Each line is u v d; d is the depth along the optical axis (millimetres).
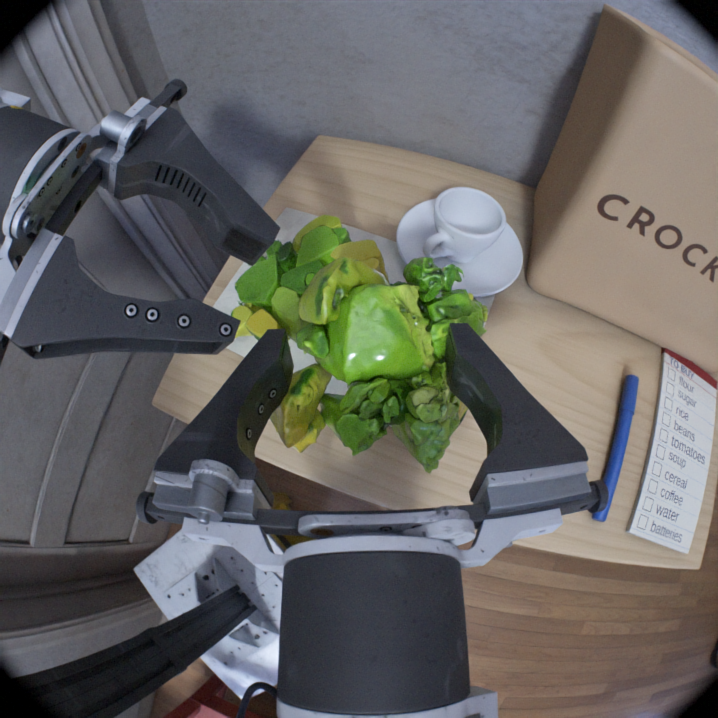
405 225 335
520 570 954
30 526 435
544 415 128
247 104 410
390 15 245
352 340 158
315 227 300
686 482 242
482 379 144
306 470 272
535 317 317
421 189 379
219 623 399
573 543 241
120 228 539
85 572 597
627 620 821
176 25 276
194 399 295
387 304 160
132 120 97
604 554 234
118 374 659
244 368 152
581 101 216
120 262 572
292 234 356
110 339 117
